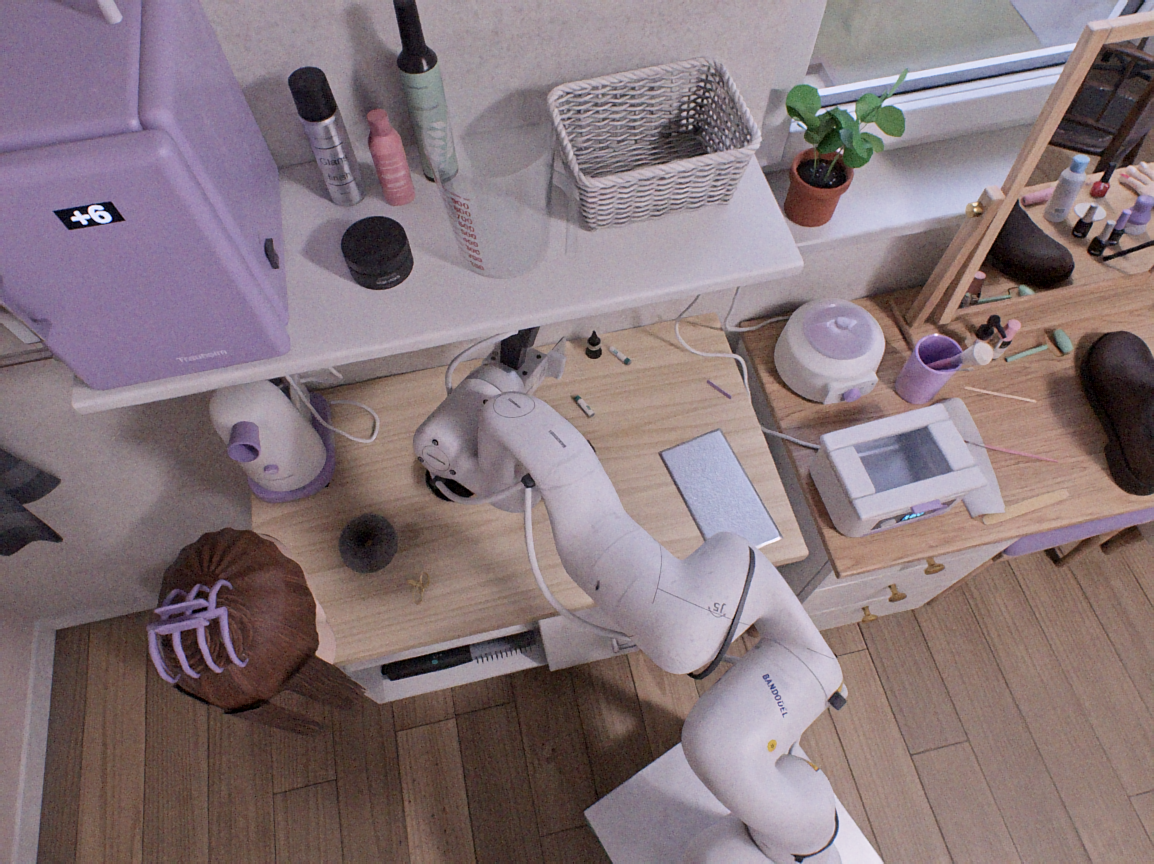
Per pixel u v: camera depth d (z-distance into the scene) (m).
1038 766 1.742
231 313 0.688
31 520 1.253
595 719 1.803
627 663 1.859
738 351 1.469
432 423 0.850
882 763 1.750
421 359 1.287
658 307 1.308
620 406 1.268
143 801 1.744
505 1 0.782
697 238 0.835
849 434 1.174
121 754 1.788
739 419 1.253
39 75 0.568
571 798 1.728
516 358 0.939
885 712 1.799
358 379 1.297
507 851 1.683
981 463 1.253
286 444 1.087
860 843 1.150
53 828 1.721
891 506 1.120
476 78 0.851
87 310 0.647
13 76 0.568
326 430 1.224
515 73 0.856
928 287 1.284
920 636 1.876
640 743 1.778
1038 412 1.305
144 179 0.549
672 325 1.339
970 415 1.300
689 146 0.897
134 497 1.471
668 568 0.717
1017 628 1.881
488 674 1.768
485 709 1.818
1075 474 1.252
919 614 1.901
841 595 1.426
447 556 1.156
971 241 1.164
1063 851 1.666
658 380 1.289
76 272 0.609
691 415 1.258
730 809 0.696
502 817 1.713
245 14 0.737
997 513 1.221
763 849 0.780
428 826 1.708
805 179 1.154
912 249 1.326
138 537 1.616
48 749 1.796
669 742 1.777
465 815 1.717
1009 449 1.259
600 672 1.851
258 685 0.818
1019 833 1.682
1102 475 1.251
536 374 0.967
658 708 1.811
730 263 0.818
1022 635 1.874
